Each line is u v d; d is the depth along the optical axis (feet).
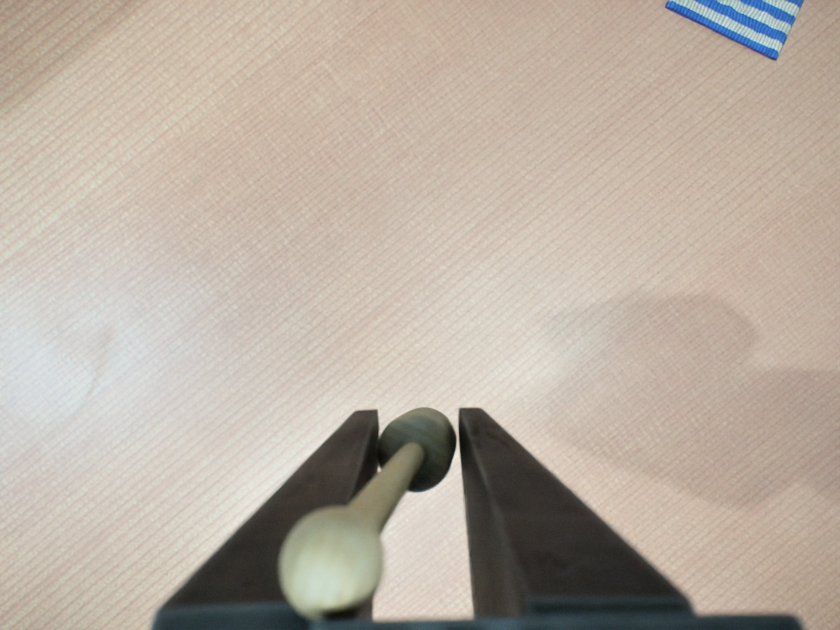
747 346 1.126
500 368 1.102
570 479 1.116
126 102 1.051
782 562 1.143
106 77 1.048
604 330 1.110
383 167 1.079
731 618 0.187
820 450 1.140
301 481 0.334
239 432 1.080
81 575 1.074
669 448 1.124
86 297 1.058
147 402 1.070
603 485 1.120
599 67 1.094
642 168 1.104
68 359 1.060
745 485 1.134
